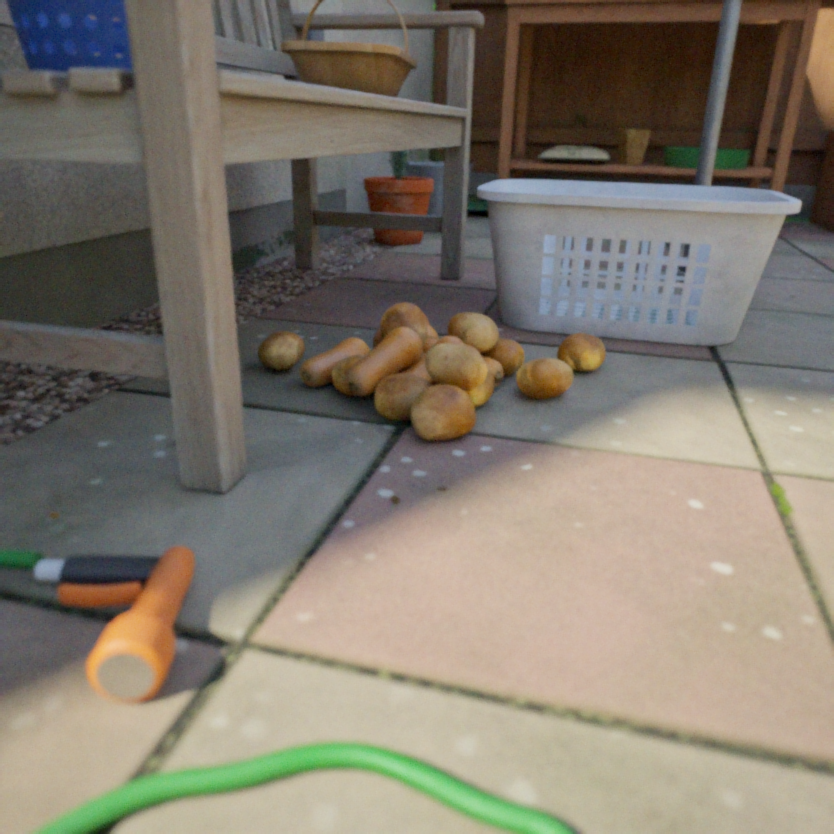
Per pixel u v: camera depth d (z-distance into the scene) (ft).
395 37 9.799
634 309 5.129
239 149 2.394
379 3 9.030
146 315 4.892
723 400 3.525
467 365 3.007
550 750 1.509
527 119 11.884
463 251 6.171
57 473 2.638
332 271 6.464
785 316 5.206
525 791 1.414
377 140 3.751
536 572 2.113
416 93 11.105
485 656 1.771
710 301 4.253
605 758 1.493
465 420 2.925
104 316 4.708
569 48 11.350
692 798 1.409
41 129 2.219
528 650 1.795
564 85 11.560
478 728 1.559
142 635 1.572
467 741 1.526
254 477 2.643
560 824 1.287
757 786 1.439
